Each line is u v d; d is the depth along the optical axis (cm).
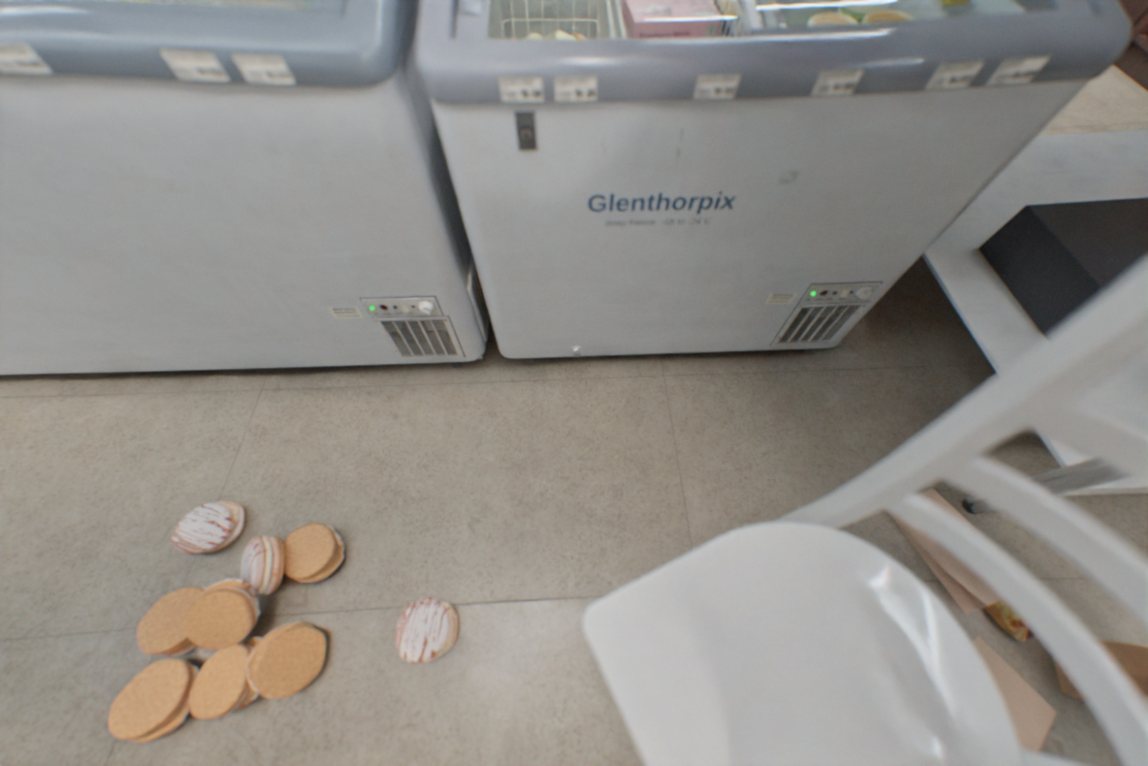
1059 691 92.2
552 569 101.7
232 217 78.7
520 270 94.0
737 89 63.7
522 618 96.4
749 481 113.1
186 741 85.9
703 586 58.2
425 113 77.0
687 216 83.7
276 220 79.5
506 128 67.4
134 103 62.8
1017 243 114.3
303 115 64.3
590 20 100.1
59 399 122.2
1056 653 46.7
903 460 48.0
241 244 83.9
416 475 112.6
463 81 61.1
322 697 89.0
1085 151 146.7
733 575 59.0
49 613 96.6
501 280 96.4
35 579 99.9
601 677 91.1
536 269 94.0
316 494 109.7
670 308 107.9
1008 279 116.4
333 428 118.9
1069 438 37.4
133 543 103.6
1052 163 143.7
